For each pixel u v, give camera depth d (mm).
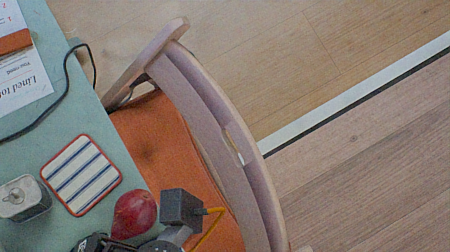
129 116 1633
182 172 1611
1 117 1439
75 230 1405
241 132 1450
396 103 2213
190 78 1486
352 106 2211
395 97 2216
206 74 1462
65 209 1411
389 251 2140
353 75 2226
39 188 1309
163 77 1529
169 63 1499
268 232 1438
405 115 2207
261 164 1436
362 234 2147
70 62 1459
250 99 2209
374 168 2180
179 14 2250
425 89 2221
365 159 2184
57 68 1456
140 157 1636
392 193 2168
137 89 2210
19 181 1313
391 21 2255
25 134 1434
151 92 1697
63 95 1441
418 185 2173
